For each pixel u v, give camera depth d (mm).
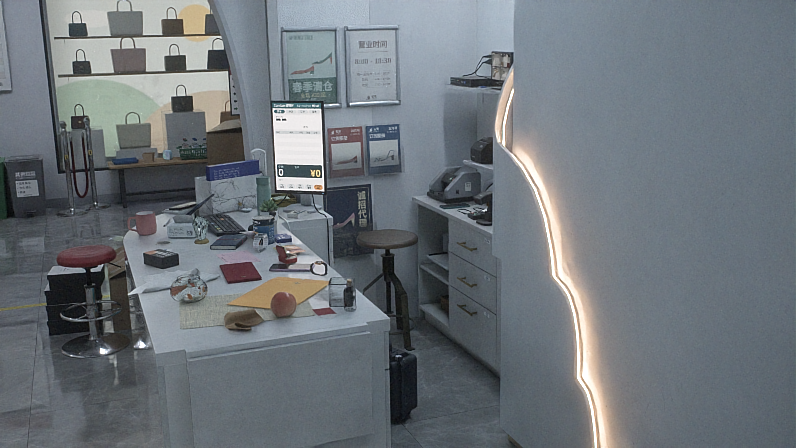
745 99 2181
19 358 4679
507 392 3494
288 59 4586
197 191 4101
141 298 2797
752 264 2215
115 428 3825
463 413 3902
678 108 2424
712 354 2393
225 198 4065
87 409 4025
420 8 4814
